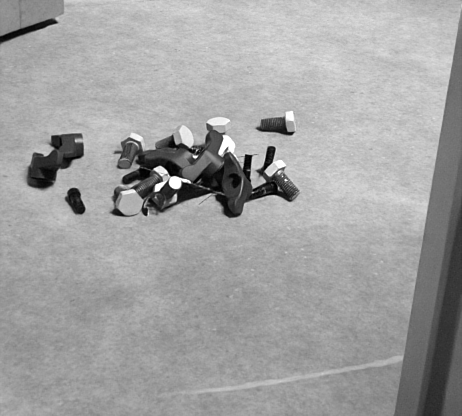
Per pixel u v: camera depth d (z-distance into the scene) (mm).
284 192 907
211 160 881
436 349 322
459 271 312
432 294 315
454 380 312
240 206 876
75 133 942
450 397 315
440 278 311
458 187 298
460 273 312
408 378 334
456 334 321
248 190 892
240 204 877
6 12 1145
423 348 324
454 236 304
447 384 315
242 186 883
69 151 916
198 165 876
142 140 950
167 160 896
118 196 863
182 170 871
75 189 875
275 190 913
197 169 875
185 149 904
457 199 299
